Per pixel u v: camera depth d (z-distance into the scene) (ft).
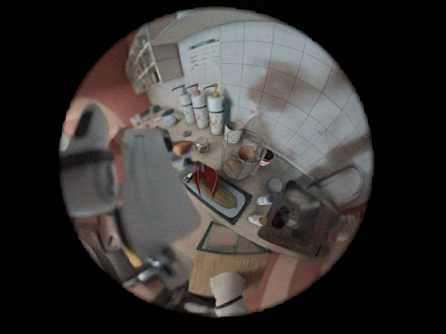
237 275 0.538
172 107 2.443
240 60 0.561
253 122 1.291
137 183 0.210
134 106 2.553
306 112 0.575
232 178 1.182
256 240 0.739
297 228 0.960
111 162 0.210
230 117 1.521
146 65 0.664
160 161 0.326
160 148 0.378
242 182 1.169
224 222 0.909
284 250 0.558
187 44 0.475
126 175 0.180
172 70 0.925
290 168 1.213
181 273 1.629
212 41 0.392
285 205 1.358
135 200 0.167
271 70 0.486
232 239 2.738
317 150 0.731
